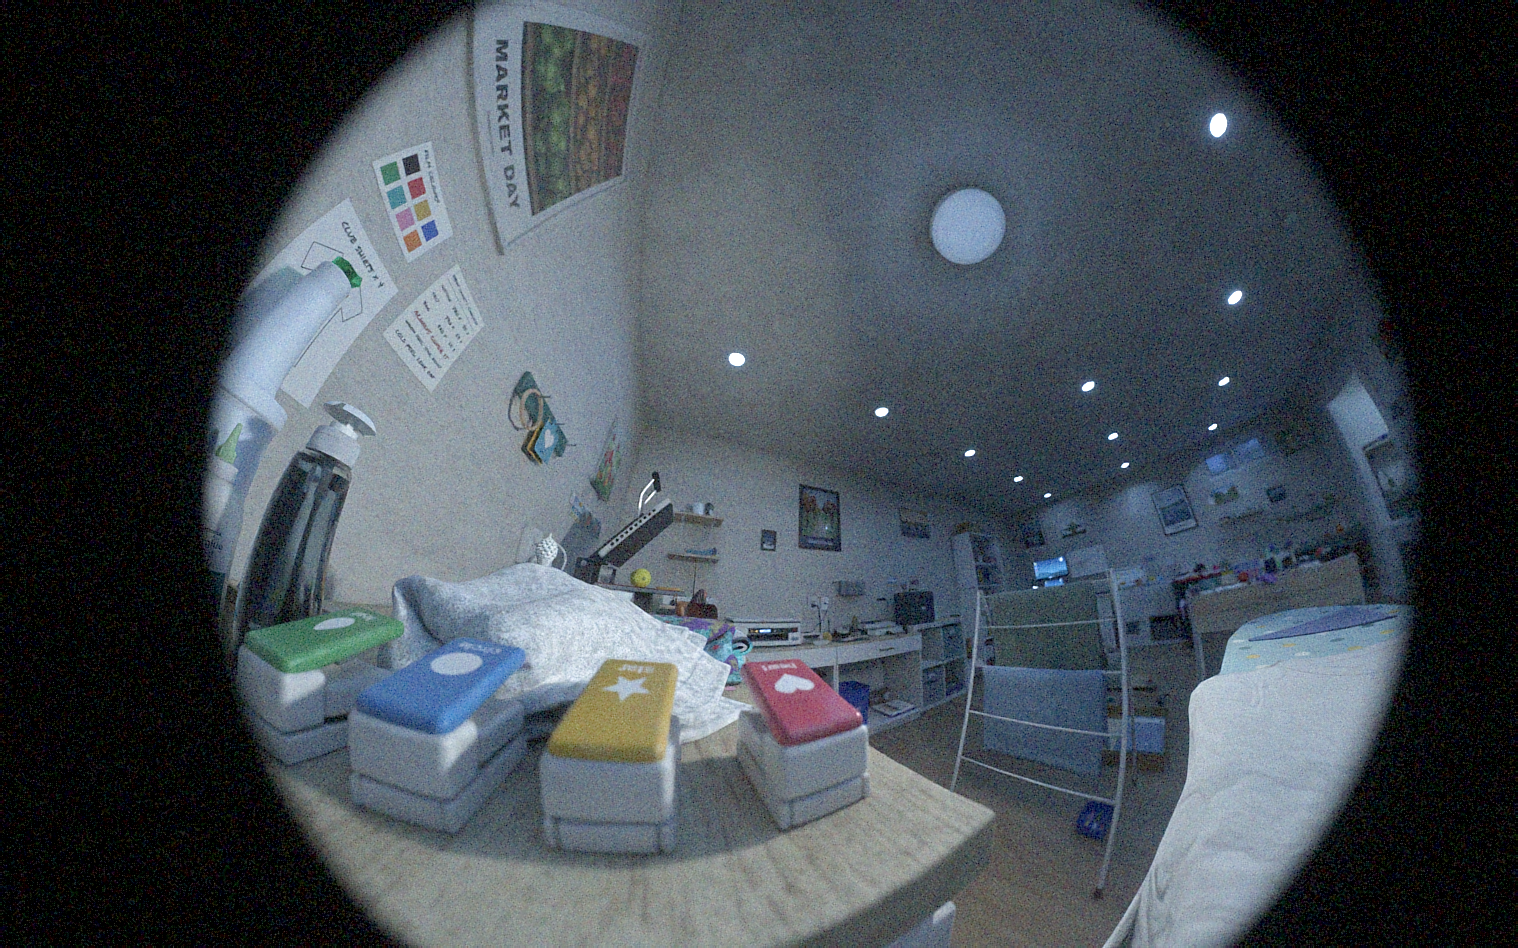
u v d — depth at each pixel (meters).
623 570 1.621
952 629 2.313
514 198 0.207
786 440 2.346
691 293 1.079
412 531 0.226
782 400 1.867
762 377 1.654
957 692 2.097
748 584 2.008
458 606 0.088
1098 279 0.802
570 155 0.249
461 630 0.081
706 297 1.110
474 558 0.392
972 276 0.973
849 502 2.754
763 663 0.139
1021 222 0.693
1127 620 2.203
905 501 3.175
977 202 0.606
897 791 0.085
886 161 0.585
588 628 0.157
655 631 0.241
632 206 0.604
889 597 2.582
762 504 2.297
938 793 0.080
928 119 0.429
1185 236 0.412
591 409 0.935
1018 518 4.268
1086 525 3.179
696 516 1.807
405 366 0.164
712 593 1.860
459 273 0.193
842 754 0.086
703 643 0.268
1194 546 1.798
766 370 1.599
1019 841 0.476
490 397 0.378
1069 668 0.715
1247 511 1.222
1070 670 0.655
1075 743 0.542
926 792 0.082
